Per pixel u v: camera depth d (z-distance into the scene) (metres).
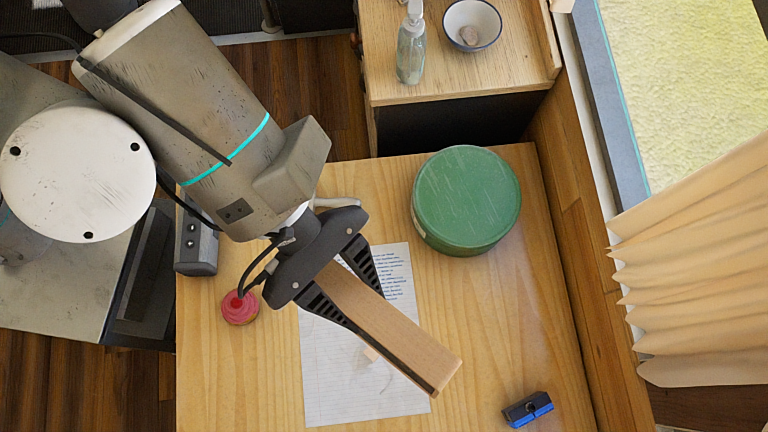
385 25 0.926
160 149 0.408
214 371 0.903
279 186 0.418
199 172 0.416
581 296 0.893
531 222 0.982
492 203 0.904
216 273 0.940
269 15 1.740
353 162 1.017
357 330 0.556
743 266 0.457
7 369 1.479
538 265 0.959
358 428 0.877
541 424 0.880
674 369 0.561
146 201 0.402
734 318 0.492
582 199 0.847
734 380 0.483
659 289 0.615
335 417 0.881
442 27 0.925
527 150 1.025
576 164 0.855
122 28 0.363
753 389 0.503
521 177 1.009
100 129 0.374
